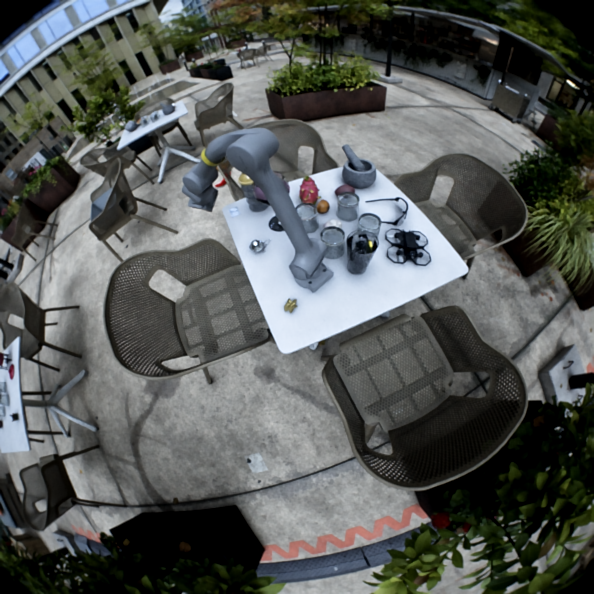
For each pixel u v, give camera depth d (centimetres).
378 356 89.7
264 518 101.9
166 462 120.1
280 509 103.9
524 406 44.4
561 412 59.2
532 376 109.0
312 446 117.8
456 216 109.4
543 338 116.1
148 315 91.7
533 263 119.9
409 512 92.6
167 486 113.2
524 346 117.9
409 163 190.2
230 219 86.6
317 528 96.2
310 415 124.6
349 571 75.6
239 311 103.9
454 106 254.7
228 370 139.5
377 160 194.8
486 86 248.6
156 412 133.7
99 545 81.9
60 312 179.7
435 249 71.7
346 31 371.7
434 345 87.8
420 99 263.9
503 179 74.3
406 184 104.6
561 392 89.1
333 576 76.4
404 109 244.1
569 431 40.3
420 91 284.3
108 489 111.2
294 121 105.9
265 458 117.6
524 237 119.8
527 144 207.3
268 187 39.5
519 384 50.7
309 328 67.4
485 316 130.3
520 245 126.8
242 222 85.1
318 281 69.2
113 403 138.5
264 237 81.0
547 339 115.0
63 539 69.4
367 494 102.2
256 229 82.9
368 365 89.7
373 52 394.4
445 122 226.1
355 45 403.8
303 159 204.9
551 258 101.3
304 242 55.2
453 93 289.5
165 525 82.2
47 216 283.6
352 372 88.7
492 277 139.0
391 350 90.6
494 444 43.2
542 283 130.4
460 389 117.2
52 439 128.9
